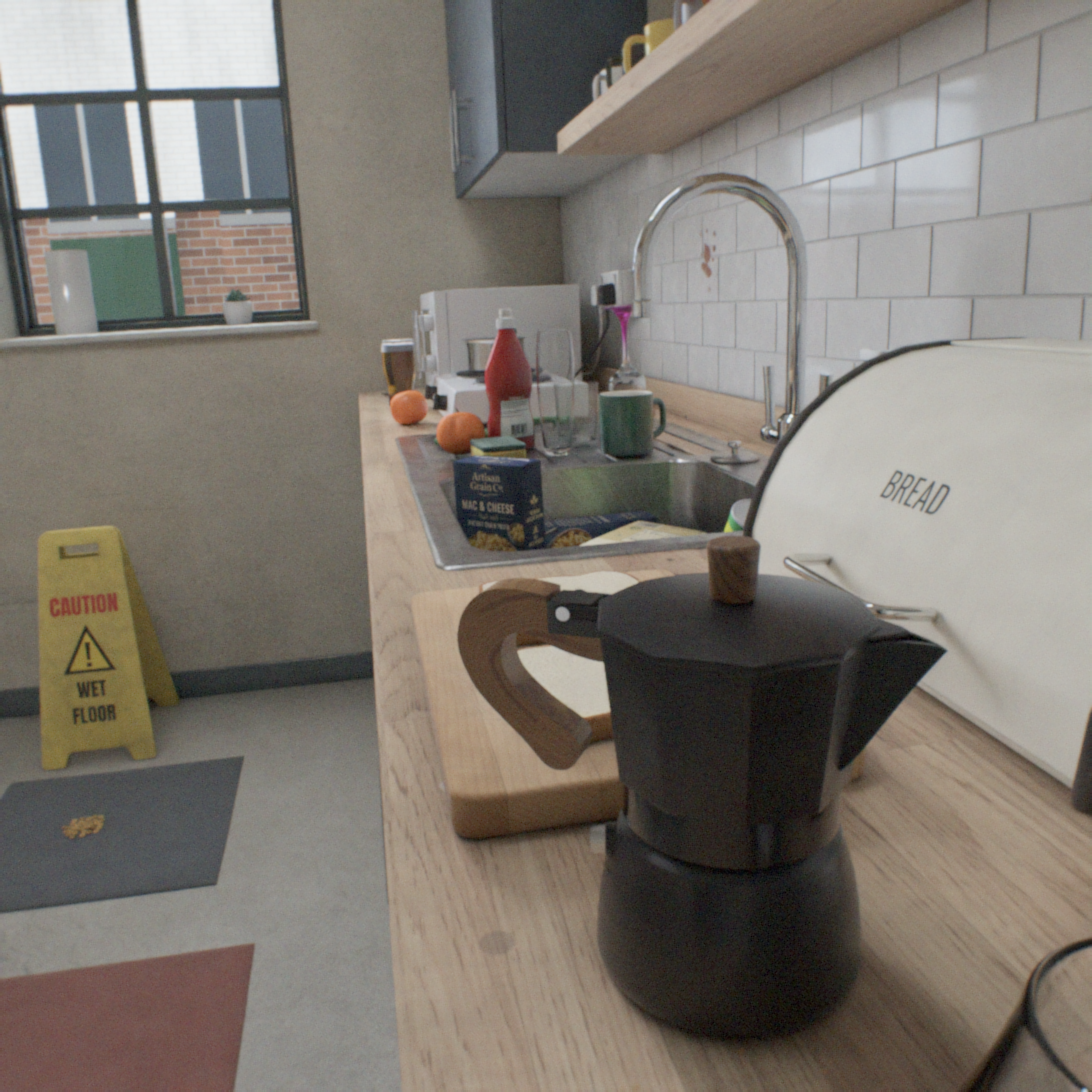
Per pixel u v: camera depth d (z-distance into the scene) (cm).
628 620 27.5
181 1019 147.7
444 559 81.8
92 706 237.4
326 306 259.0
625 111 134.3
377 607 70.6
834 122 113.4
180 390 256.7
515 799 38.8
